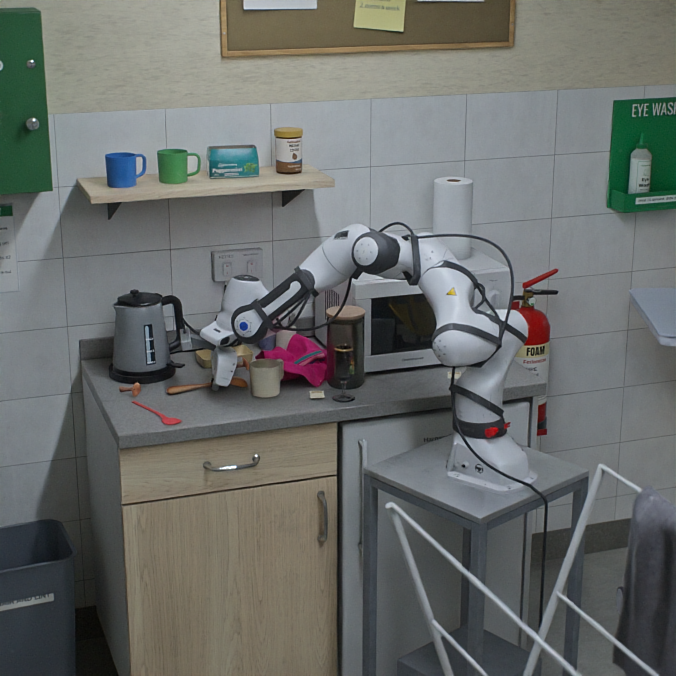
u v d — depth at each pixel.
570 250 4.236
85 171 3.655
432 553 3.692
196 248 3.824
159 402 3.480
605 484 4.549
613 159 4.180
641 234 4.306
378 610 3.687
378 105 3.881
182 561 3.445
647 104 4.162
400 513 2.083
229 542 3.475
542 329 4.089
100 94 3.608
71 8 3.519
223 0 3.627
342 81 3.823
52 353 3.774
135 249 3.766
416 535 3.657
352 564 3.616
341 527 3.589
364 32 3.791
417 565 3.687
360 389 3.575
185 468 3.372
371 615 3.331
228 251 3.833
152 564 3.419
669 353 4.479
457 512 3.013
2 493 3.846
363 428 3.505
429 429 3.573
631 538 2.177
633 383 4.466
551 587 4.380
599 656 3.983
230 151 3.637
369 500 3.233
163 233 3.779
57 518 3.924
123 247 3.753
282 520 3.508
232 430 3.362
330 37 3.762
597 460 4.509
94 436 3.691
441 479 3.159
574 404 4.412
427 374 3.689
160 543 3.410
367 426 3.508
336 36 3.767
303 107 3.807
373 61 3.837
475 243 4.116
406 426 3.547
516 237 4.158
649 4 4.075
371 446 3.529
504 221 4.127
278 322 3.337
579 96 4.088
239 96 3.737
